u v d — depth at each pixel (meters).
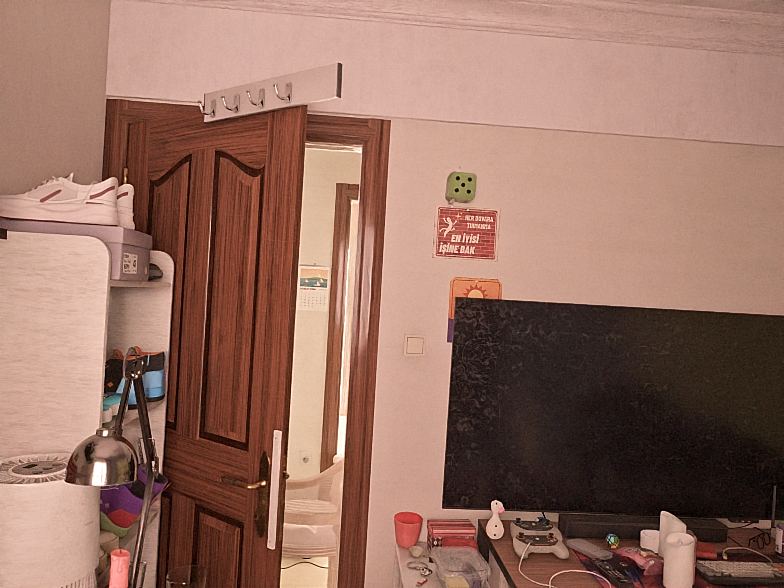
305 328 3.750
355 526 2.250
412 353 2.271
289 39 2.223
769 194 2.363
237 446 1.802
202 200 1.928
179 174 2.006
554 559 1.952
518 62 2.277
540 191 2.305
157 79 2.193
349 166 3.764
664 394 2.239
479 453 2.204
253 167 1.796
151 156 2.102
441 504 2.284
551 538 2.017
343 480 2.261
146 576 1.946
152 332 1.944
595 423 2.227
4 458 1.416
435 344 2.281
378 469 2.269
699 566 1.896
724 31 2.289
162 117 2.200
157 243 2.066
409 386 2.275
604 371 2.221
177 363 1.991
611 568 1.852
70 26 1.896
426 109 2.256
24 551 1.150
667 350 2.233
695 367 2.242
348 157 3.763
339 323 3.749
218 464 1.839
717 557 2.034
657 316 2.226
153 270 1.847
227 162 1.870
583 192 2.315
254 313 1.784
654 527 2.139
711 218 2.348
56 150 1.853
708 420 2.253
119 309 1.938
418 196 2.275
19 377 1.418
